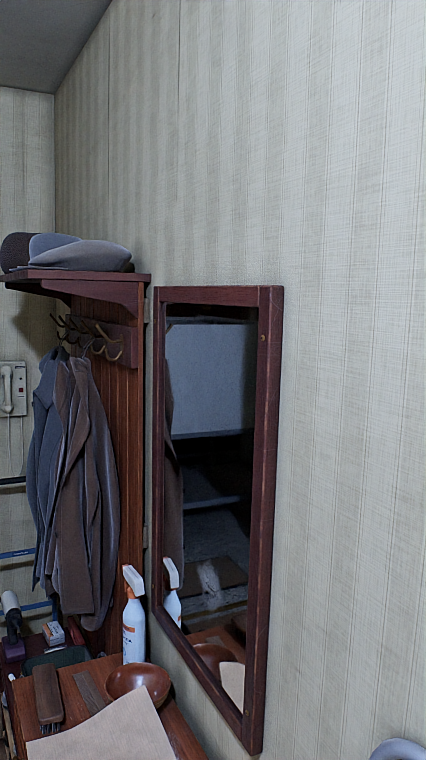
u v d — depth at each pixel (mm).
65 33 1731
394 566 647
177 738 1161
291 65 782
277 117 821
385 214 634
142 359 1358
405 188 605
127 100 1440
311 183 756
